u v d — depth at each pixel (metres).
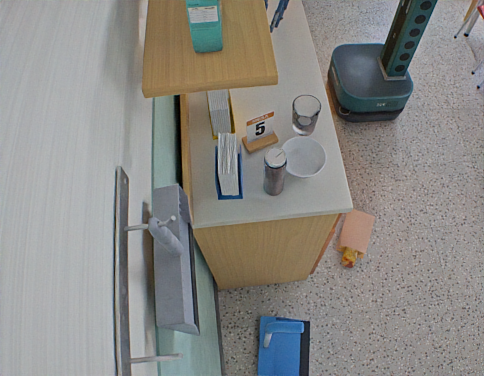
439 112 2.326
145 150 0.727
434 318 1.877
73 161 0.387
